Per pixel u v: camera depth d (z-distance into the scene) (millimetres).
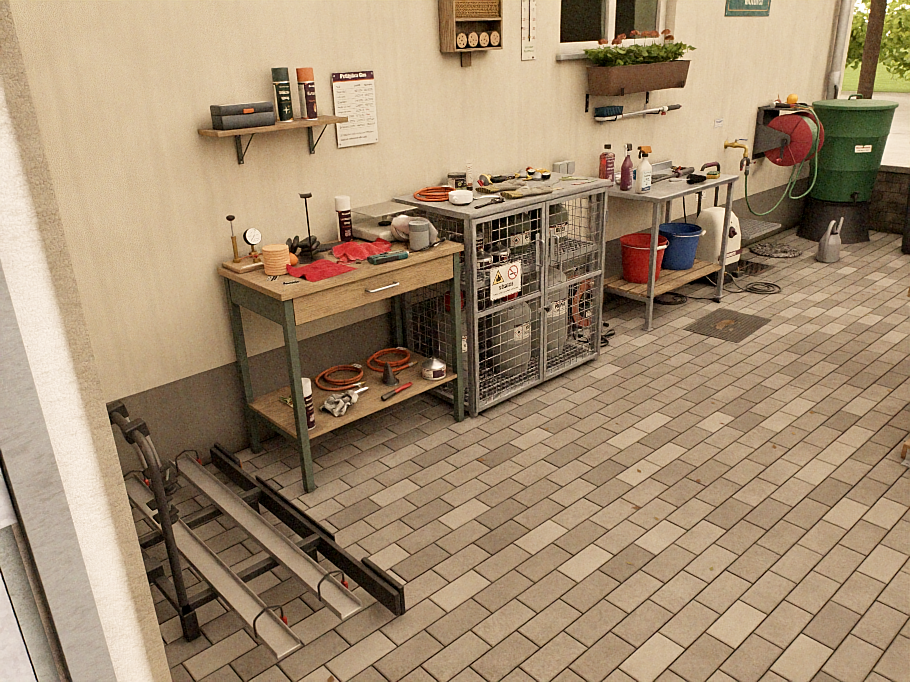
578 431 3387
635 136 4688
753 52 5373
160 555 2667
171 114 2740
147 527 2825
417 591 2451
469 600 2404
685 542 2637
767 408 3530
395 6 3259
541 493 2945
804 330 4401
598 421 3468
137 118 2664
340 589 2262
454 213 3226
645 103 4667
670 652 2177
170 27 2657
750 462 3101
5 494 1106
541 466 3127
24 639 1197
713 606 2344
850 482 2944
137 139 2683
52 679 1247
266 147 3028
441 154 3660
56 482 1122
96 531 1230
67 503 1142
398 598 2262
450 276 3207
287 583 2507
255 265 2929
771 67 5604
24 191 1027
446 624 2310
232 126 2751
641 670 2119
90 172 2607
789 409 3513
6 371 1034
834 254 5584
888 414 3439
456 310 3286
